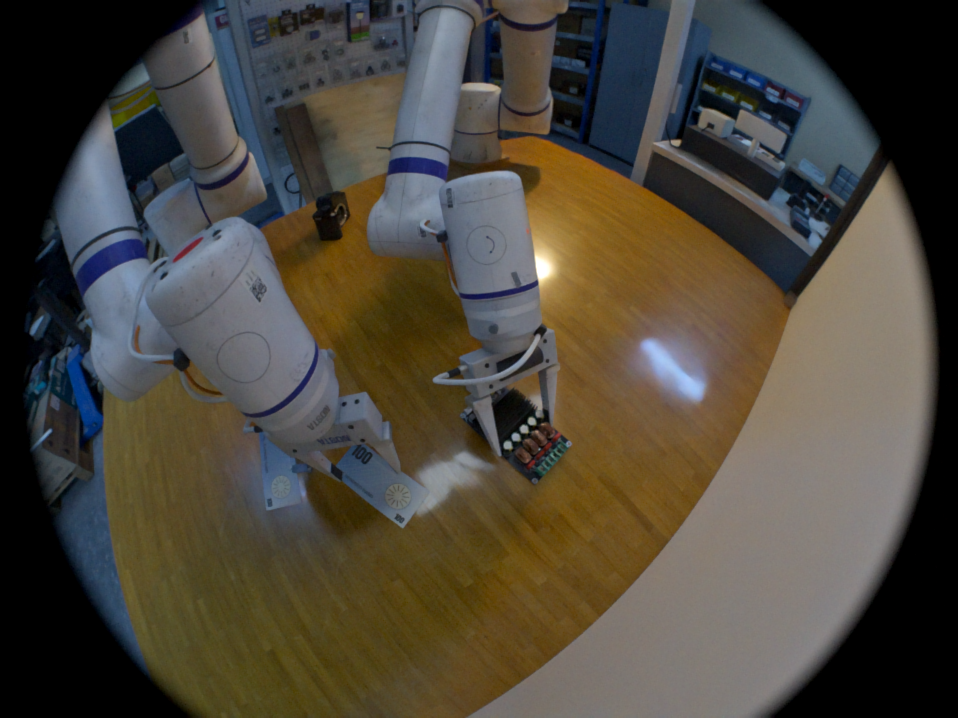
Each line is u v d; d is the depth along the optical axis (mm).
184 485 432
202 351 177
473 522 448
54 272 1191
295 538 414
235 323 183
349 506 452
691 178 948
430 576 401
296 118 1238
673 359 615
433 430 528
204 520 404
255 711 231
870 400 165
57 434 794
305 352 253
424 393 565
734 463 433
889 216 241
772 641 102
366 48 1223
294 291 704
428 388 570
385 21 1139
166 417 504
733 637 136
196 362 186
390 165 453
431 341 625
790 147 1679
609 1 1995
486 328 391
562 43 2825
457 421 538
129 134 2140
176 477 437
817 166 1607
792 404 357
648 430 530
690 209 1030
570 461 502
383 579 394
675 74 738
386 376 581
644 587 346
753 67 1511
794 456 259
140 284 216
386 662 321
